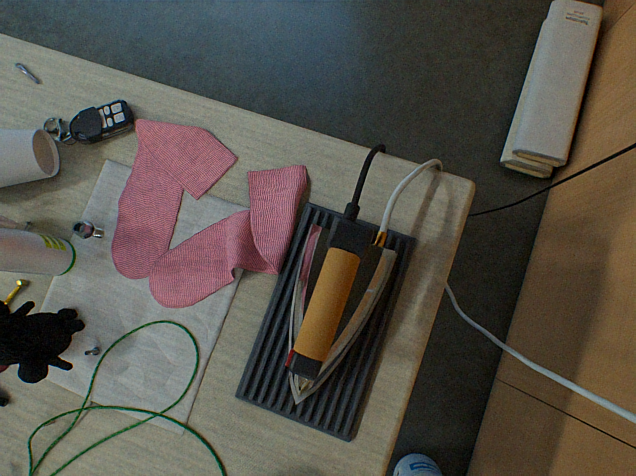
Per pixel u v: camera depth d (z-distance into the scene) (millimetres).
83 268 523
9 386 508
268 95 1474
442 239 500
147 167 534
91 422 494
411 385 479
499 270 1328
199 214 523
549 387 959
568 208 1175
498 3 1468
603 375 790
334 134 1435
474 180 1378
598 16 1302
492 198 1365
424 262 497
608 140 1080
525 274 1316
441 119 1417
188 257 512
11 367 511
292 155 528
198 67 1509
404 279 495
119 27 1556
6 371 511
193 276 508
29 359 436
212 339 498
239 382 490
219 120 542
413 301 491
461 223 503
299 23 1509
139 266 514
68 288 520
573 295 993
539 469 889
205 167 530
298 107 1459
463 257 1342
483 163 1384
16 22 1590
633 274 803
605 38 1324
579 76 1273
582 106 1322
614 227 920
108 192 536
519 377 1121
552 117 1260
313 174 523
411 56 1460
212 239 513
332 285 355
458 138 1403
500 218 1353
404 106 1433
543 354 1037
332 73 1470
